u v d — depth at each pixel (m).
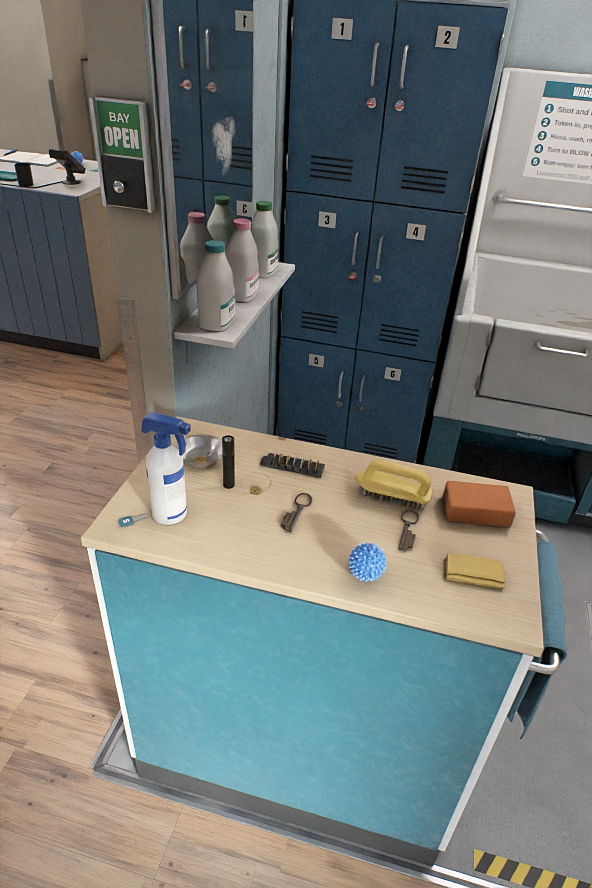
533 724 1.869
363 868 1.534
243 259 1.550
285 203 2.183
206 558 1.129
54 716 1.803
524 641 1.021
